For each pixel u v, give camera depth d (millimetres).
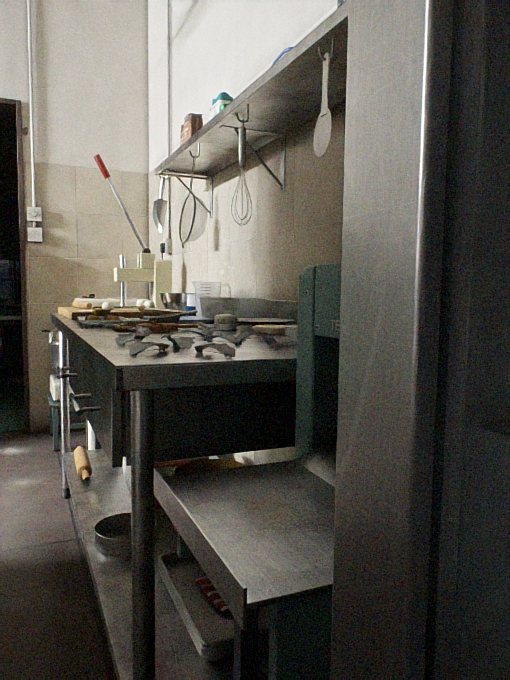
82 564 1896
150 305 2296
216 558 472
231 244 2328
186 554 704
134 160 3717
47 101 3469
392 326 212
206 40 2575
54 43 3455
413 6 196
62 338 2408
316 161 1651
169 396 923
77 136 3559
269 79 1364
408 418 205
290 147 1805
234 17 2244
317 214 1654
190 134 2296
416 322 200
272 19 1918
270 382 997
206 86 2592
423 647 214
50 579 1795
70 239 3593
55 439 3186
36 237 3476
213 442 963
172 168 2494
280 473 716
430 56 191
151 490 874
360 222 230
